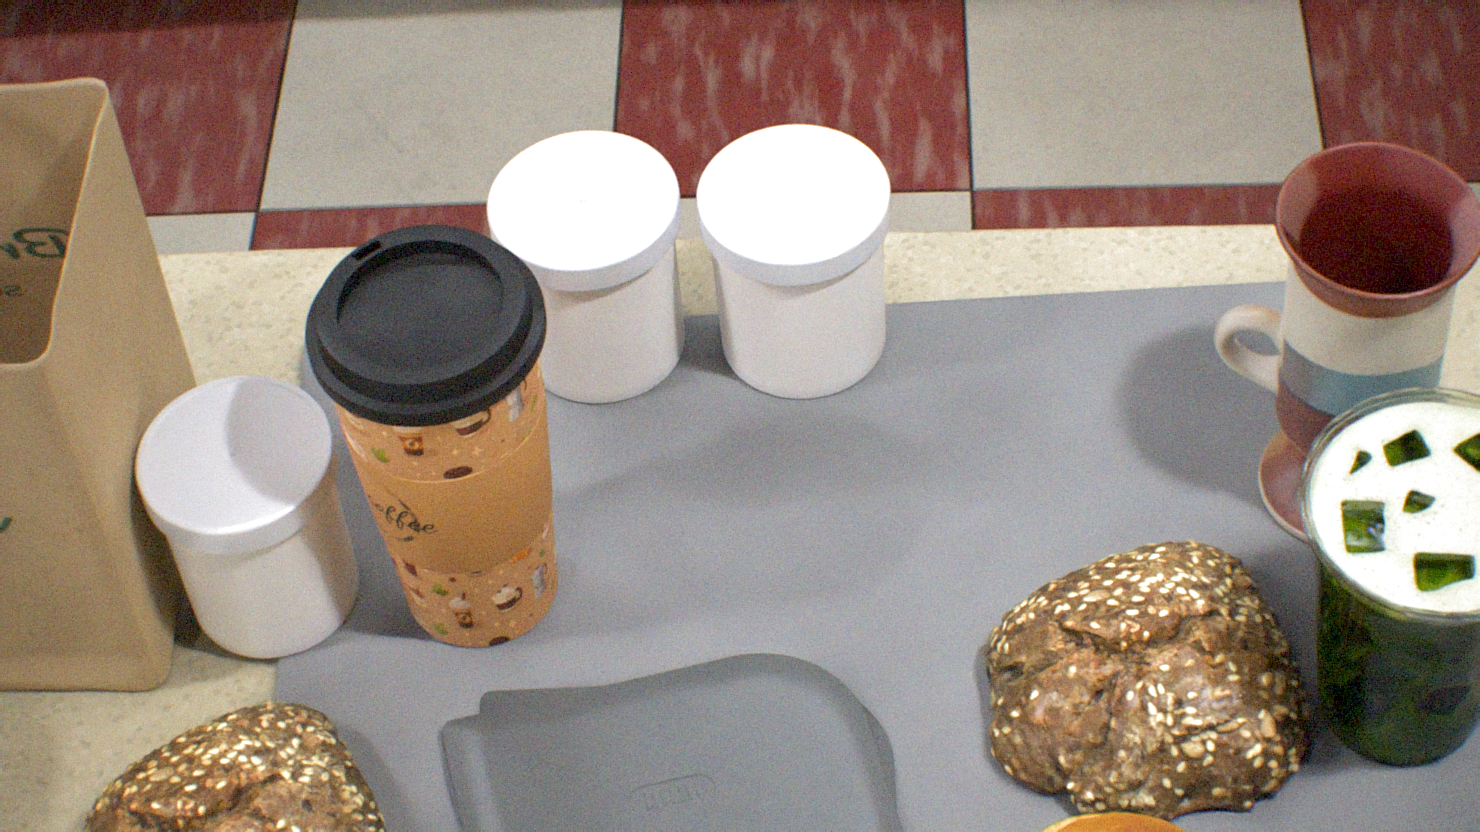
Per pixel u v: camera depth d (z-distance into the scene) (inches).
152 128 103.37
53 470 39.65
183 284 48.98
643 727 42.27
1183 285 47.46
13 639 42.91
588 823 41.32
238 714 41.84
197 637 44.40
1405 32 102.21
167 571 44.17
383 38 105.36
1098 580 42.04
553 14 105.50
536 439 40.90
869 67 102.69
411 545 41.71
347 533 43.78
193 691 43.78
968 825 41.28
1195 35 102.70
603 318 44.93
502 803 41.63
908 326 47.10
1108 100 100.94
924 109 101.23
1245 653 41.20
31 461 39.56
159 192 101.33
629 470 45.67
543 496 42.01
